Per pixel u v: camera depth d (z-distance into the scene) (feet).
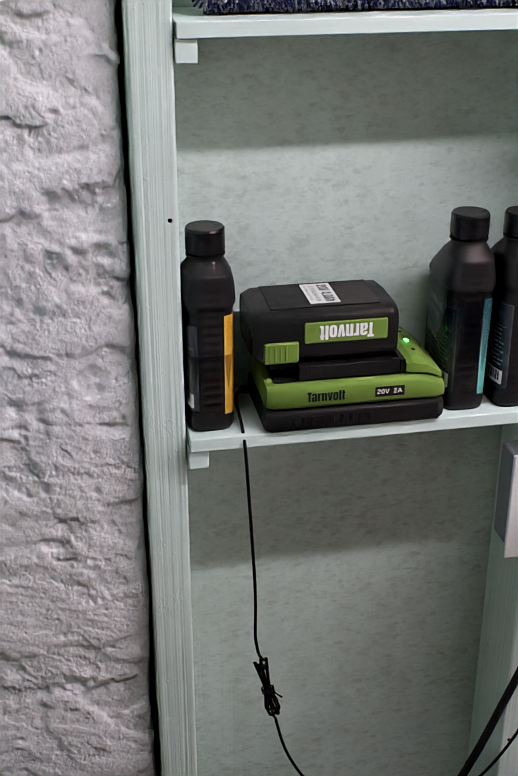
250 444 3.455
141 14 2.922
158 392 3.384
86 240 3.203
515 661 4.100
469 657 4.437
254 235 3.540
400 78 3.416
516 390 3.585
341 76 3.380
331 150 3.470
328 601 4.194
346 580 4.168
